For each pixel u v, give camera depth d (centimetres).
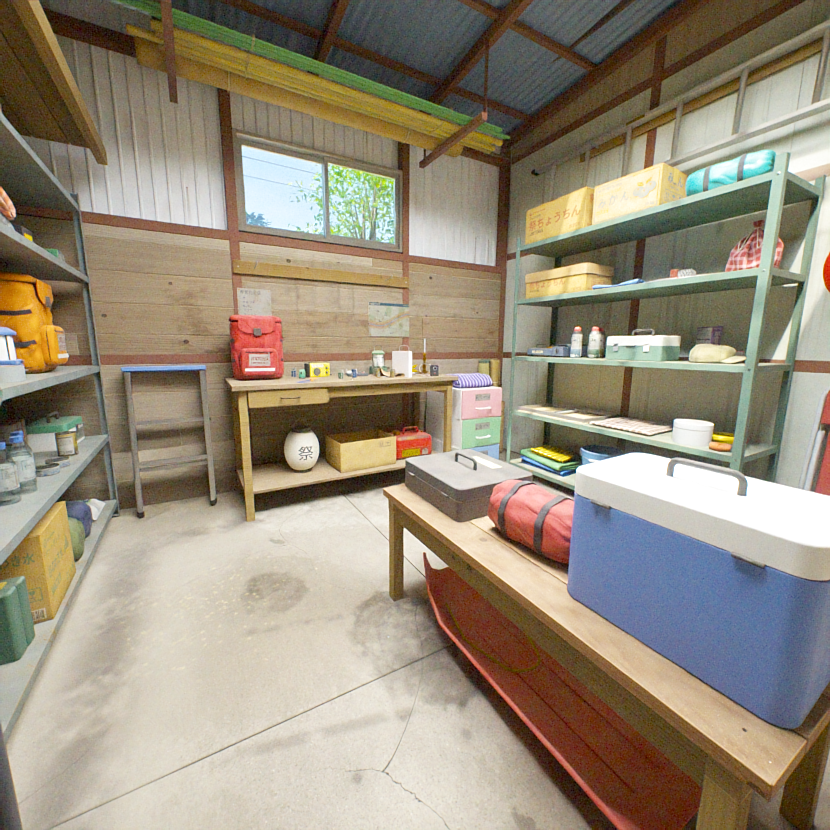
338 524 221.2
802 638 54.8
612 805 85.7
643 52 242.4
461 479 130.3
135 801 87.1
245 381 232.3
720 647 62.7
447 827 82.7
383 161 296.4
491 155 333.3
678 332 236.8
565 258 303.1
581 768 93.4
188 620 144.0
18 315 149.3
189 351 244.5
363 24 229.7
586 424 248.6
